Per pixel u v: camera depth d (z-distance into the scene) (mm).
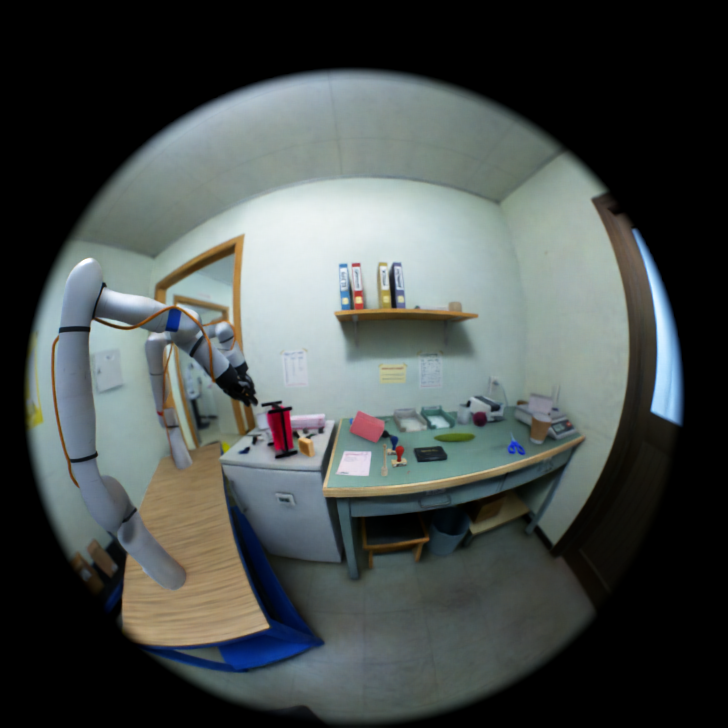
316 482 641
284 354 1001
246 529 898
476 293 866
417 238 797
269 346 991
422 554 836
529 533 669
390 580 696
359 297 739
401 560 821
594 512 256
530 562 475
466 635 247
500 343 936
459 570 654
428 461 589
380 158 478
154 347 410
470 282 851
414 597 563
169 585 131
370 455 667
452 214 716
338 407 1073
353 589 657
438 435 716
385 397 1051
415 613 465
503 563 574
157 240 578
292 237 811
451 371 999
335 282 893
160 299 905
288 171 532
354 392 1048
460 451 619
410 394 1042
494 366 977
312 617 473
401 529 847
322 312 939
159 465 656
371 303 920
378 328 954
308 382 1040
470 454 587
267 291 906
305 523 711
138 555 103
